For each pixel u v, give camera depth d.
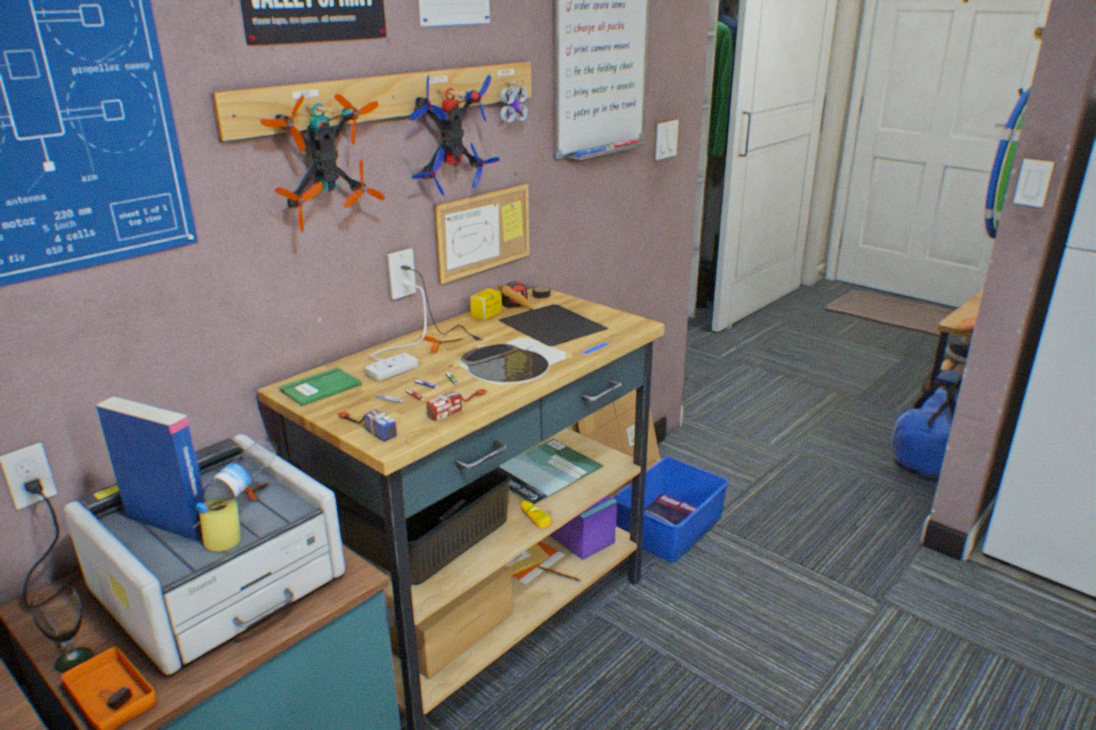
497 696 2.114
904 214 4.644
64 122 1.397
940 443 2.910
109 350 1.564
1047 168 2.097
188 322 1.666
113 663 1.398
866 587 2.489
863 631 2.321
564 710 2.072
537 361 1.935
